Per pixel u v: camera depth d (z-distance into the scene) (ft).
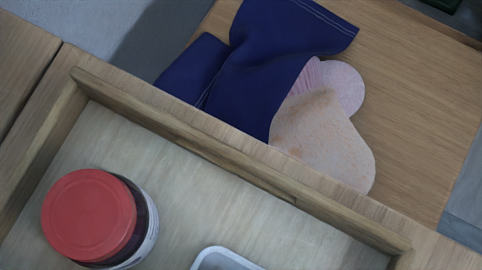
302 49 2.672
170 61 3.941
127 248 1.406
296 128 2.399
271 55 2.666
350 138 2.423
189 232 1.578
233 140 1.645
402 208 2.531
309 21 2.714
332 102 2.421
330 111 2.413
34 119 1.681
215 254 1.525
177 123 1.440
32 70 1.711
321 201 1.387
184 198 1.597
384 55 2.674
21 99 1.696
